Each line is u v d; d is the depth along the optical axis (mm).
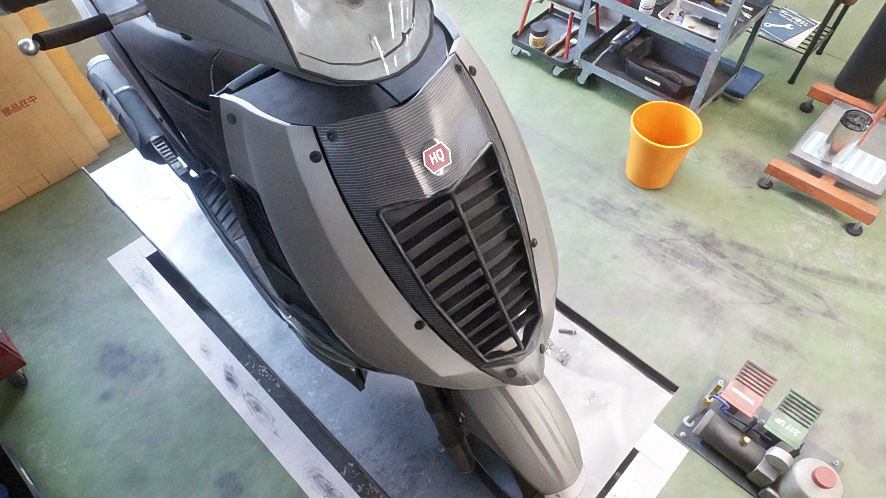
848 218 2271
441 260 760
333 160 677
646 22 2294
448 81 719
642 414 1368
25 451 1827
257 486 1743
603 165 2475
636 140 2210
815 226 2253
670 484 1714
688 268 2156
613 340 1452
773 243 2211
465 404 933
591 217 2310
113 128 2643
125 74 1265
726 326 2011
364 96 711
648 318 2038
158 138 1403
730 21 2056
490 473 1209
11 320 2107
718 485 1709
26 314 2120
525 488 954
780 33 2717
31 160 2400
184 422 1865
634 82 2581
